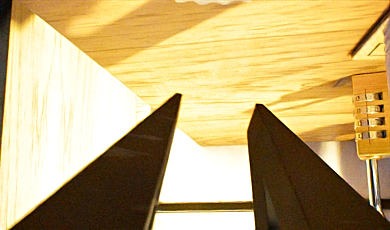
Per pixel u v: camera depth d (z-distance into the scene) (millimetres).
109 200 78
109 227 72
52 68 385
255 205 111
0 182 310
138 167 86
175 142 578
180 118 422
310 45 255
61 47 401
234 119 427
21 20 344
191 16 220
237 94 348
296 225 85
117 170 85
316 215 82
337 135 503
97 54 267
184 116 414
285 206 91
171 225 559
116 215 75
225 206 561
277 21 226
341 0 205
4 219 312
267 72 299
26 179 340
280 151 98
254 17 221
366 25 231
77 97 426
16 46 336
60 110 394
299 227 83
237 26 231
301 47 258
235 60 277
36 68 361
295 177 90
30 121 349
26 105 345
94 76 464
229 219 547
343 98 360
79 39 246
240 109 391
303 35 242
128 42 250
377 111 296
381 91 296
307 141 536
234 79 313
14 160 327
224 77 308
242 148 560
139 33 239
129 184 82
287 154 97
